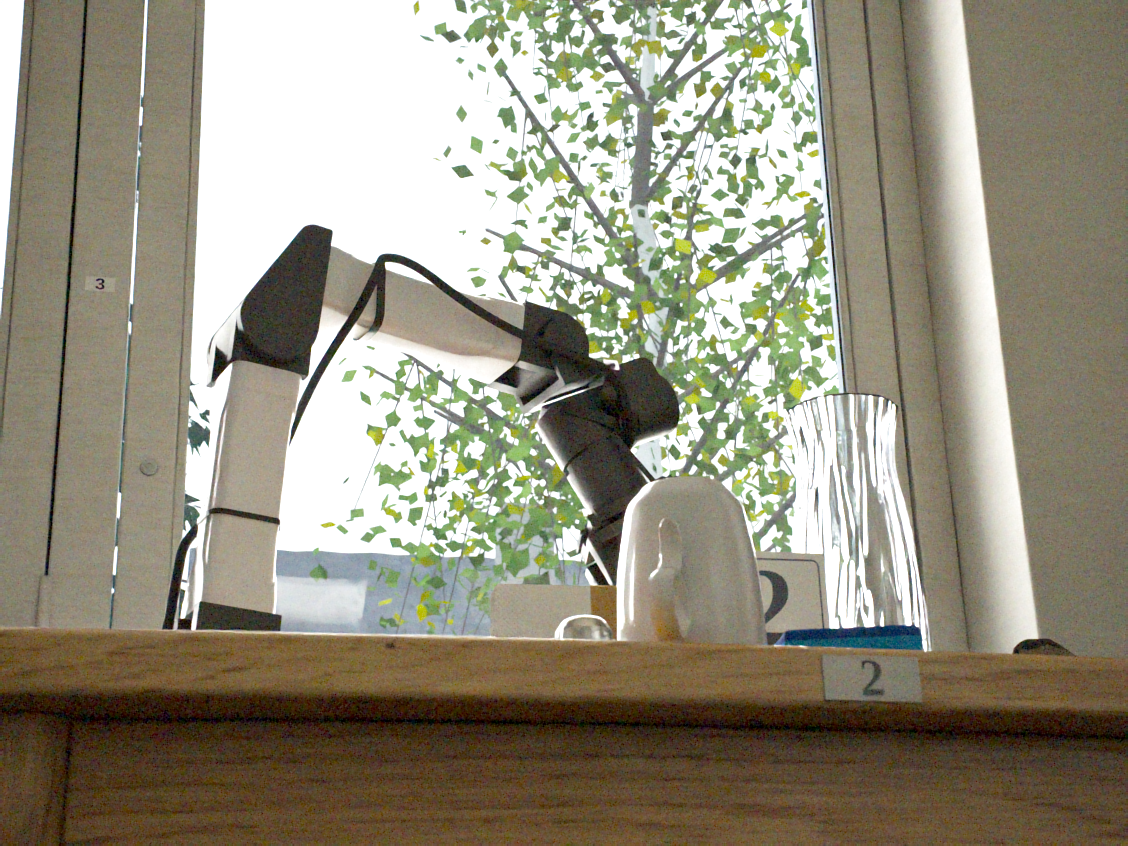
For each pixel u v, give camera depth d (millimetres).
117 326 1912
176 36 2053
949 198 2141
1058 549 1918
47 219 1939
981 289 2045
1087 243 2066
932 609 2028
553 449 1539
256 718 750
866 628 864
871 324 2144
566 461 1529
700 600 832
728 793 787
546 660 746
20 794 706
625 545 866
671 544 839
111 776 728
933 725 811
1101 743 839
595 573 1523
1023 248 2043
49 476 1843
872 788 804
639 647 758
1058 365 1999
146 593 1825
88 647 704
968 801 813
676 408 1581
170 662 709
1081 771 832
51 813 712
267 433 1389
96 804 723
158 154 1997
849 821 796
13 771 707
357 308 1447
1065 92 2134
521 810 762
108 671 702
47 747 718
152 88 2023
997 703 789
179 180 1992
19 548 1811
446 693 731
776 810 790
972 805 813
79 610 1800
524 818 762
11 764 708
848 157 2220
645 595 841
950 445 2098
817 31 2283
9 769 707
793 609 997
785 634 867
